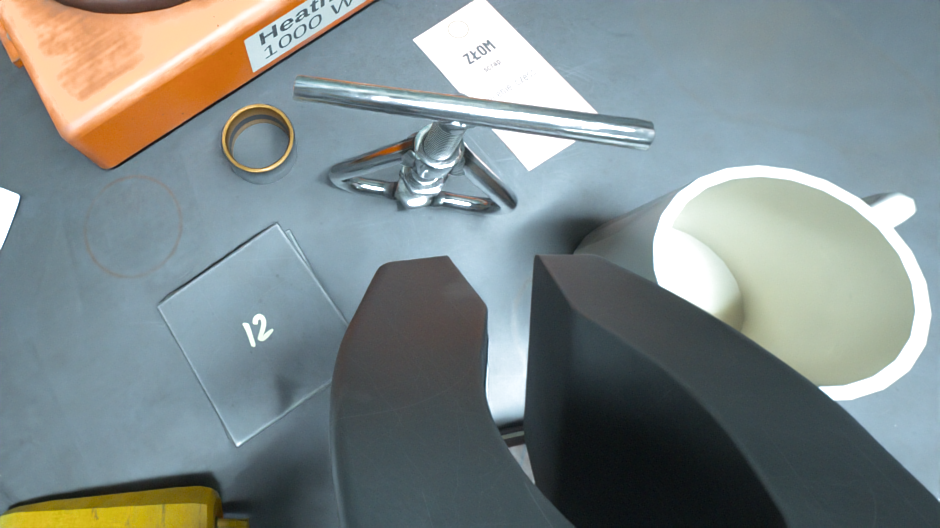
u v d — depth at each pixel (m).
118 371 0.331
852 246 0.216
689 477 0.089
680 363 0.091
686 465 0.089
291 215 0.340
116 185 0.368
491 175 0.263
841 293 0.224
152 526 0.276
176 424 0.315
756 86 0.311
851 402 0.261
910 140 0.289
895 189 0.283
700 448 0.085
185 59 0.304
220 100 0.373
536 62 0.339
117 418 0.323
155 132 0.348
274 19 0.313
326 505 0.289
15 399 0.338
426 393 0.093
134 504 0.285
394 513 0.076
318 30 0.350
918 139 0.288
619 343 0.099
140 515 0.280
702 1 0.331
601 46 0.335
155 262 0.347
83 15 0.324
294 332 0.296
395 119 0.345
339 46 0.368
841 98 0.301
